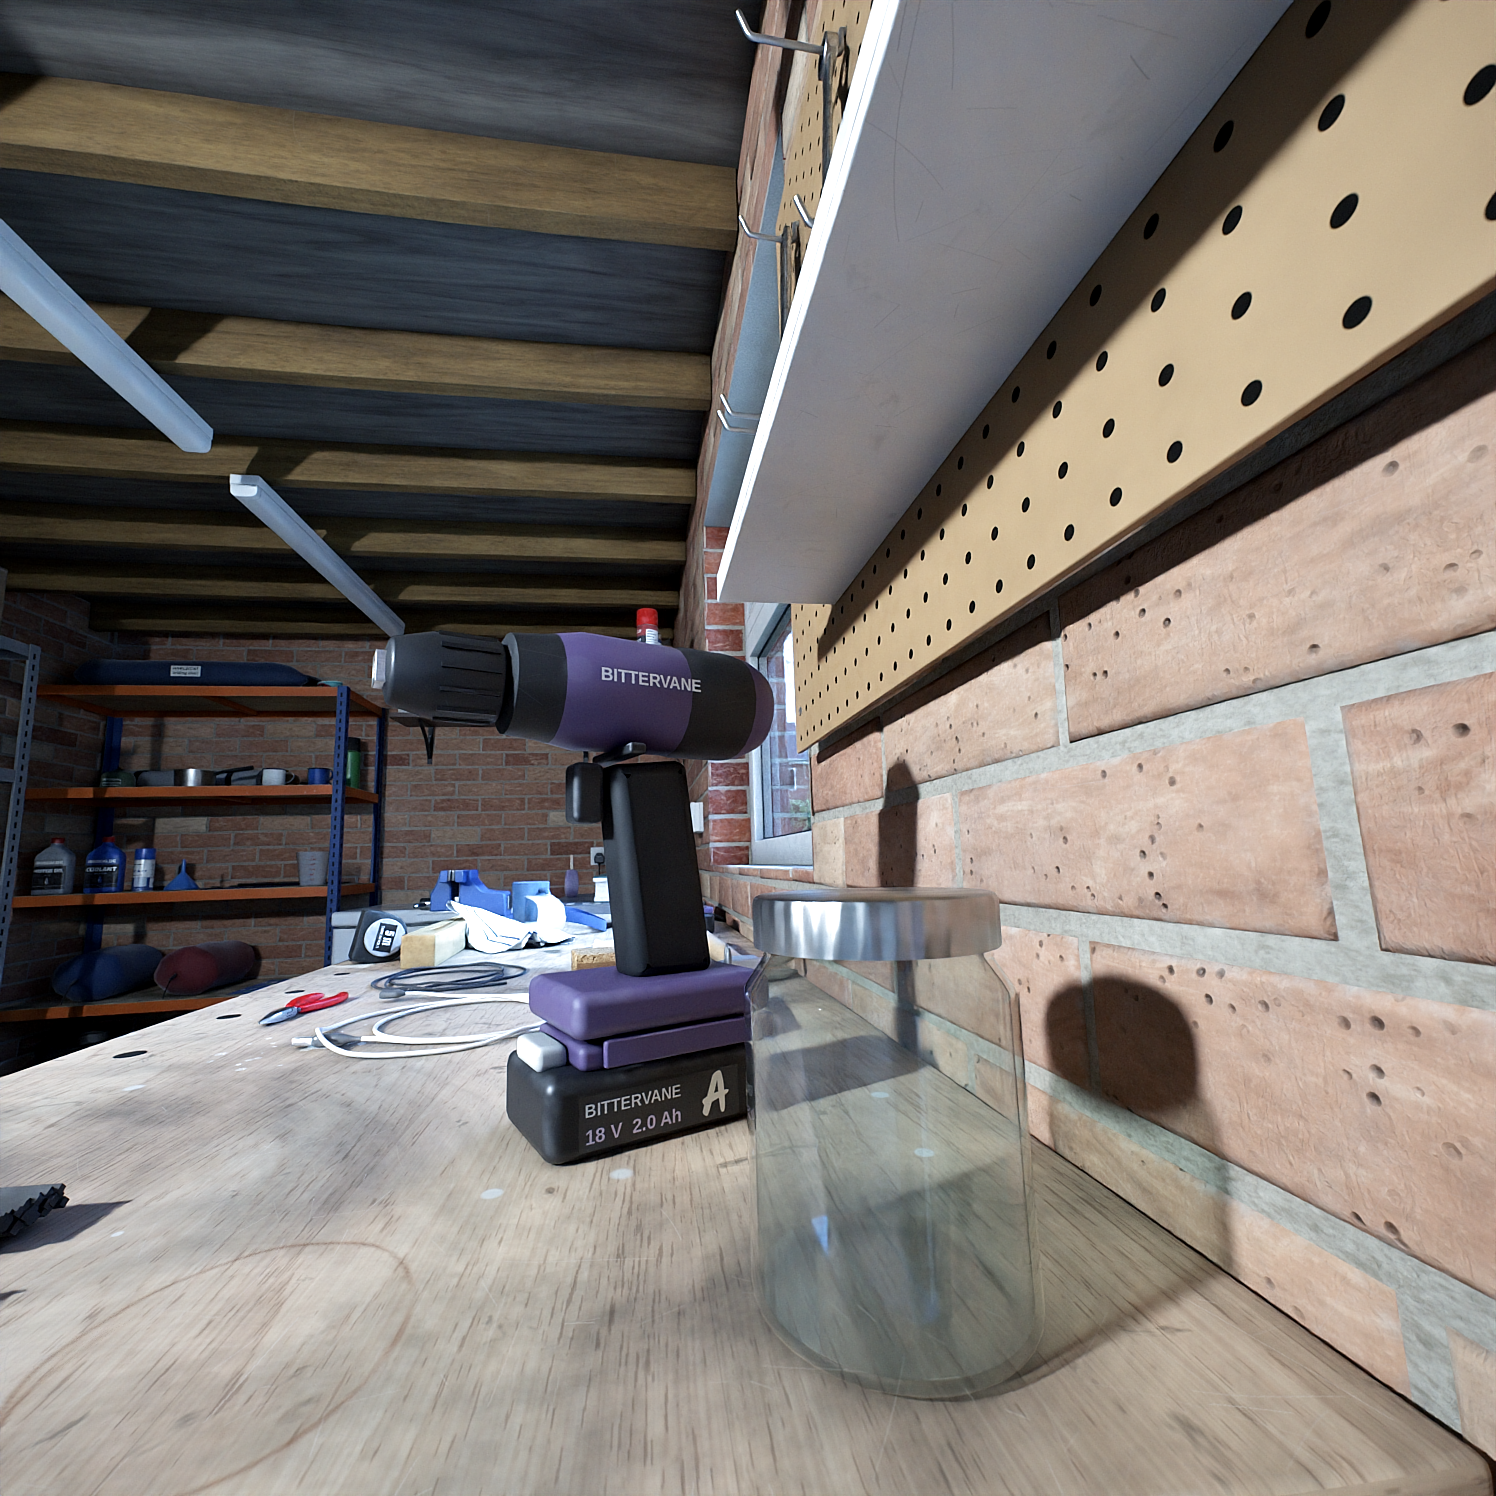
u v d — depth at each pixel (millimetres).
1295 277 168
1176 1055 237
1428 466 162
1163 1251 224
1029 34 173
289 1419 167
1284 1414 162
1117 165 206
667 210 1189
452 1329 195
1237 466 215
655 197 1189
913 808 464
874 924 181
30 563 2647
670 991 330
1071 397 252
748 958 724
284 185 1114
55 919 2886
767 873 993
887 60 177
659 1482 146
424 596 2830
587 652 339
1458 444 156
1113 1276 212
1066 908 301
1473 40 133
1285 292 171
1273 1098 202
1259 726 207
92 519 2272
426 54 1049
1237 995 213
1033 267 240
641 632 2007
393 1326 197
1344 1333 185
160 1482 152
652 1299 205
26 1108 399
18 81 1066
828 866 674
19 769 2229
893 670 432
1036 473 274
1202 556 224
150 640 3229
